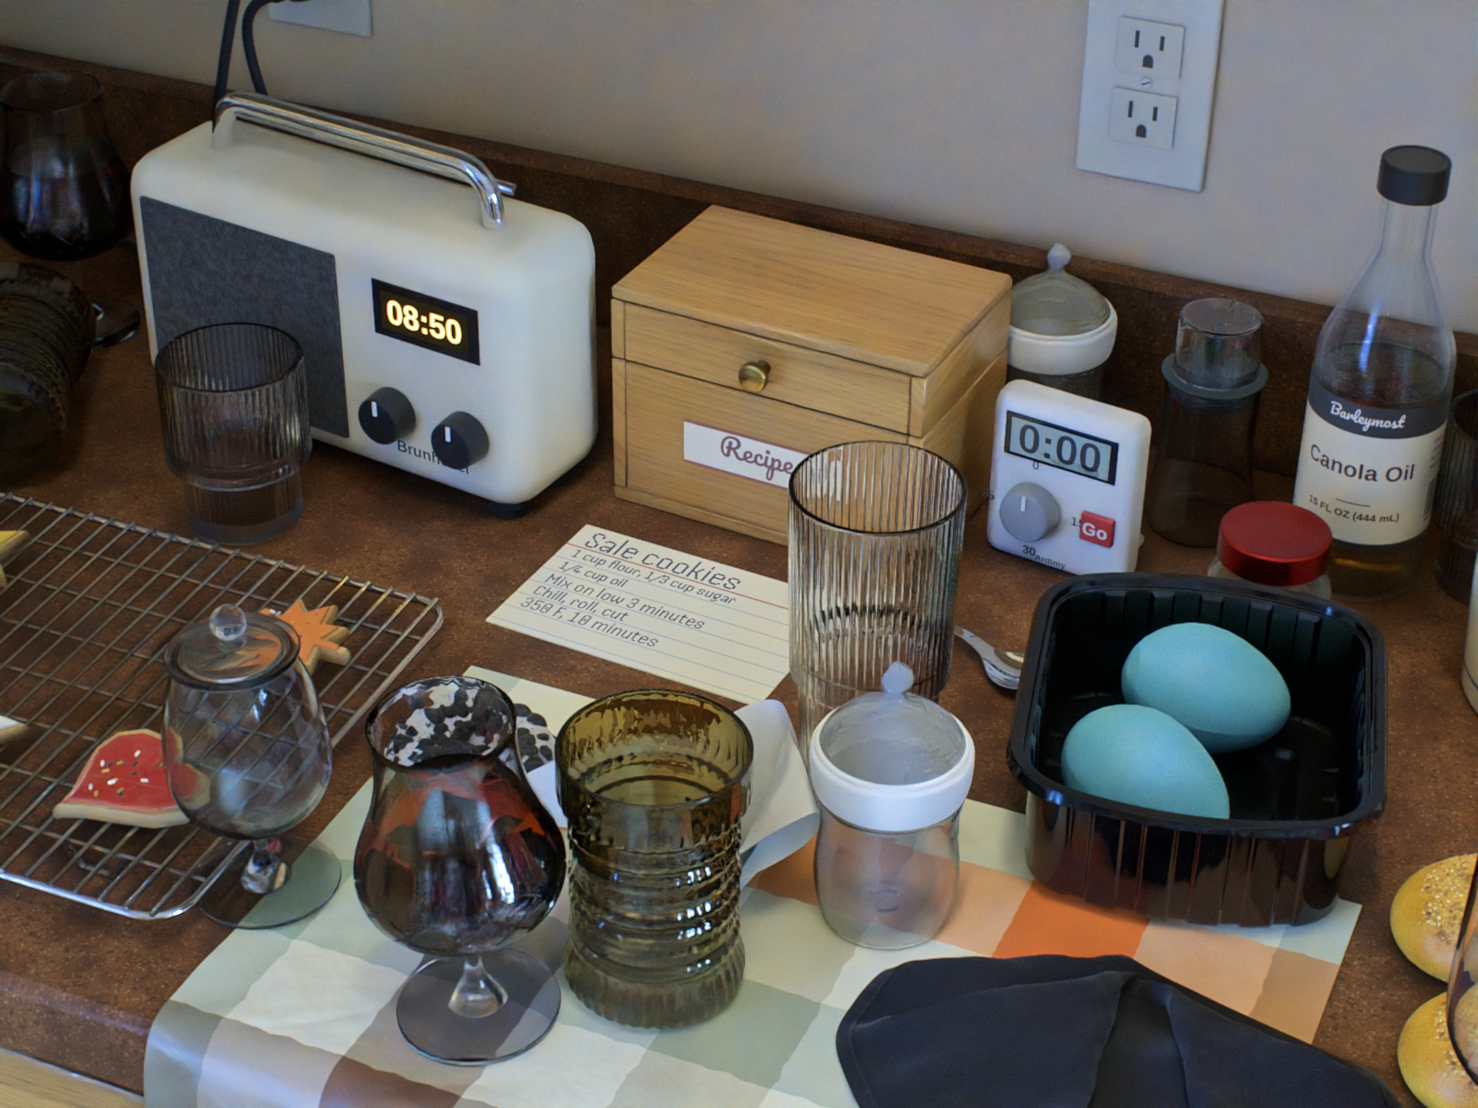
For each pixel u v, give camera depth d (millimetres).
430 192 1396
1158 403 1474
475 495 1441
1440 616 1356
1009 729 1165
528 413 1374
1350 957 1141
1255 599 1256
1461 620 1354
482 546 1400
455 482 1411
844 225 1499
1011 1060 1071
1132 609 1267
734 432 1380
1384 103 1359
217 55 1637
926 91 1458
